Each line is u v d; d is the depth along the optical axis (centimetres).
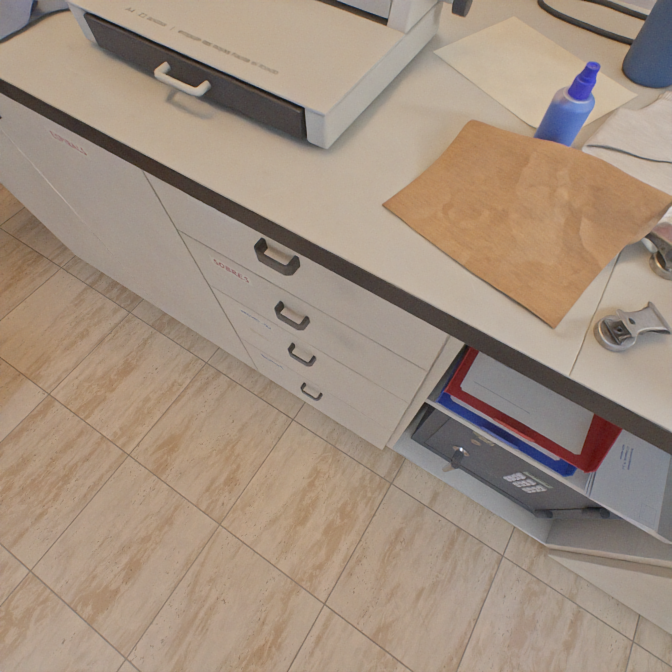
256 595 100.9
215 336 111.9
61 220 102.2
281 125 40.7
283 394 123.6
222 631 97.6
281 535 106.8
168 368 126.8
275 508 109.7
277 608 99.8
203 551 105.0
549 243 35.7
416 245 36.4
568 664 95.6
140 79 46.3
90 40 48.1
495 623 98.9
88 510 108.9
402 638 97.4
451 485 104.9
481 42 50.2
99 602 100.0
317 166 40.6
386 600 100.7
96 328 132.6
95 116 43.5
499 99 45.4
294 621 98.6
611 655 96.5
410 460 108.3
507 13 53.1
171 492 111.1
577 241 35.4
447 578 102.9
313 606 100.0
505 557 105.1
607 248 34.7
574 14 53.2
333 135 40.2
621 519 71.6
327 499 110.8
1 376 125.1
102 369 126.5
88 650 95.9
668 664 95.9
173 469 113.7
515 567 104.1
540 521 100.9
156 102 44.6
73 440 116.9
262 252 46.8
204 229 53.7
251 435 118.1
